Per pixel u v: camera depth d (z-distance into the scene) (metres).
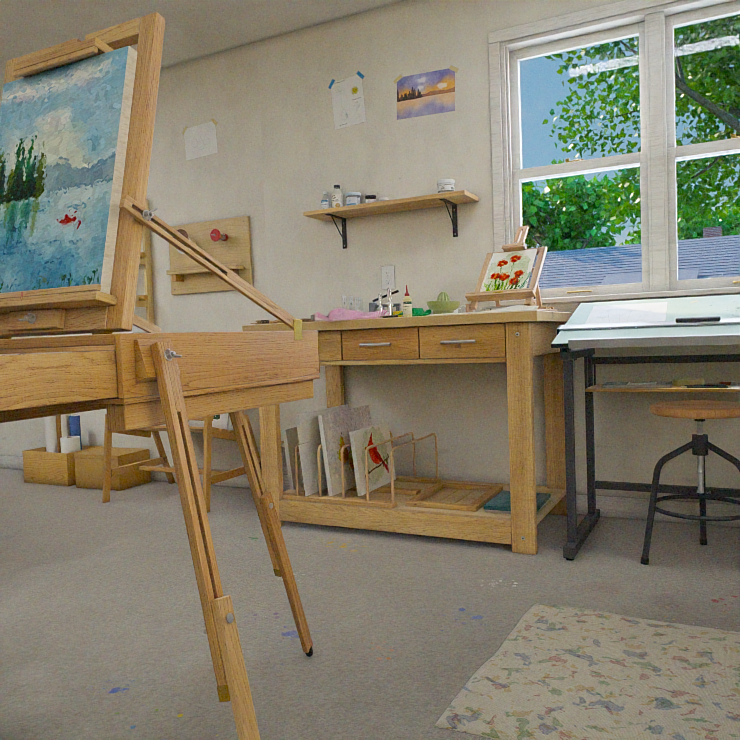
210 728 1.495
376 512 2.860
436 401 3.402
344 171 3.560
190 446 1.043
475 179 3.250
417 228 3.396
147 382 1.071
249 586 2.354
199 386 1.176
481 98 3.215
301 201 3.687
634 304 2.783
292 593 1.737
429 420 3.424
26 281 1.132
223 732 1.478
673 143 2.927
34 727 1.525
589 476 2.910
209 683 1.693
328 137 3.591
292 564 2.569
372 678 1.687
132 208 1.051
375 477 3.163
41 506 3.675
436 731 1.451
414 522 2.785
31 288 1.124
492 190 3.216
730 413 2.262
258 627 2.014
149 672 1.762
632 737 1.402
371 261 3.519
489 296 2.872
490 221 3.229
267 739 1.445
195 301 4.052
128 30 1.143
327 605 2.161
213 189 3.946
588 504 2.918
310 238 3.674
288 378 1.418
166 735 1.474
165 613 2.145
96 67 1.136
